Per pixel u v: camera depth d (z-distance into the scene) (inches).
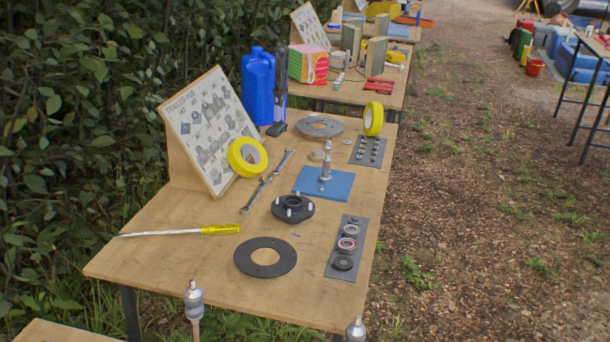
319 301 44.44
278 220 55.19
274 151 70.08
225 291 44.78
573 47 220.43
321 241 52.30
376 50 100.23
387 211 112.74
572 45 224.38
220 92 65.73
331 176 62.39
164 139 96.35
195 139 57.27
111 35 103.32
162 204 56.48
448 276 94.11
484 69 217.21
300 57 92.36
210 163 58.37
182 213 55.17
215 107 63.40
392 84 98.29
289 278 46.88
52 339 38.68
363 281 47.18
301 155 69.53
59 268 73.34
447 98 182.20
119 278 45.39
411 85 193.72
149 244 49.97
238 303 43.57
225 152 62.04
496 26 308.36
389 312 84.78
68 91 80.45
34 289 80.19
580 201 122.35
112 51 76.22
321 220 55.74
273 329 78.54
